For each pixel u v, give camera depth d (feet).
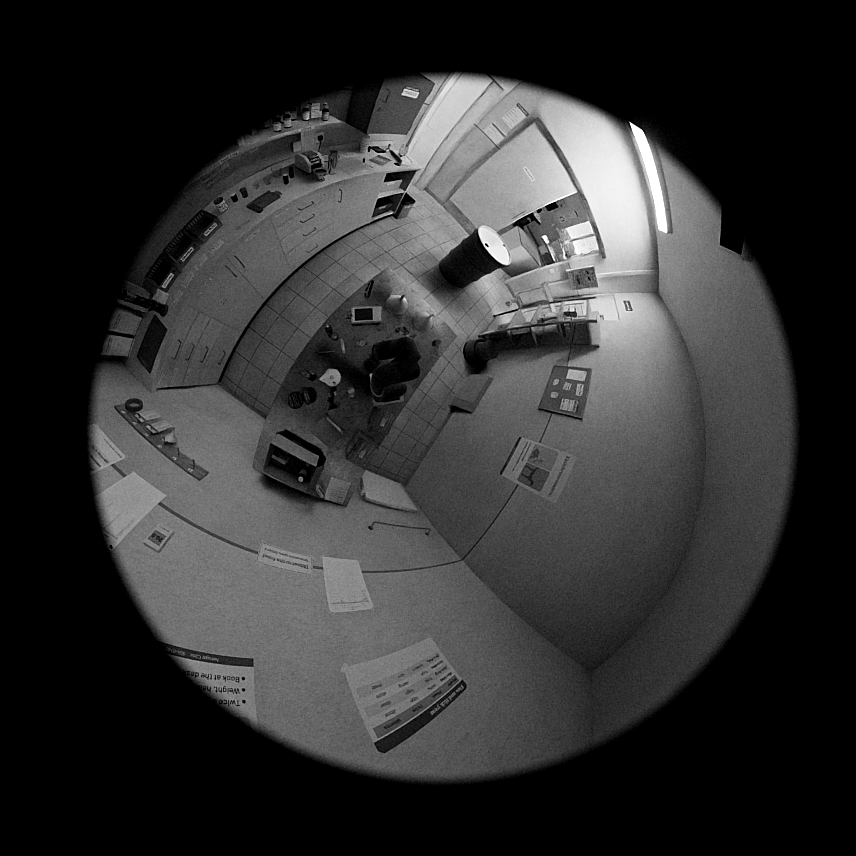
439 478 6.023
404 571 2.301
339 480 2.857
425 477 6.586
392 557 2.530
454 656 0.726
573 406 3.645
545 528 2.785
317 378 2.171
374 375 1.509
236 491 1.010
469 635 1.166
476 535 3.849
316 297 3.089
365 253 3.229
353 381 2.589
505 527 3.471
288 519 1.599
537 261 5.240
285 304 2.512
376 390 1.693
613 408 2.699
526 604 1.874
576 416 3.459
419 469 7.132
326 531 2.061
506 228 5.788
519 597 2.090
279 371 3.210
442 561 3.212
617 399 2.660
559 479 3.161
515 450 4.479
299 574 0.967
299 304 2.831
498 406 5.815
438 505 5.351
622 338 2.795
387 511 4.225
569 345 4.420
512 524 3.397
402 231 3.373
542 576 2.129
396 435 6.497
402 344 1.489
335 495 2.853
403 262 4.170
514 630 1.322
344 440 2.767
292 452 1.892
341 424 2.661
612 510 1.865
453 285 5.728
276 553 0.948
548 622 1.273
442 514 5.024
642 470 1.644
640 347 2.202
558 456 3.453
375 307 2.272
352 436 2.848
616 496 1.931
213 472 0.737
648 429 1.765
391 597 1.538
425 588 2.070
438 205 3.149
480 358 6.957
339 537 2.160
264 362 2.755
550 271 4.811
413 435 6.962
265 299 1.803
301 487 2.099
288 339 3.072
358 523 2.921
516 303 8.501
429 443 7.568
